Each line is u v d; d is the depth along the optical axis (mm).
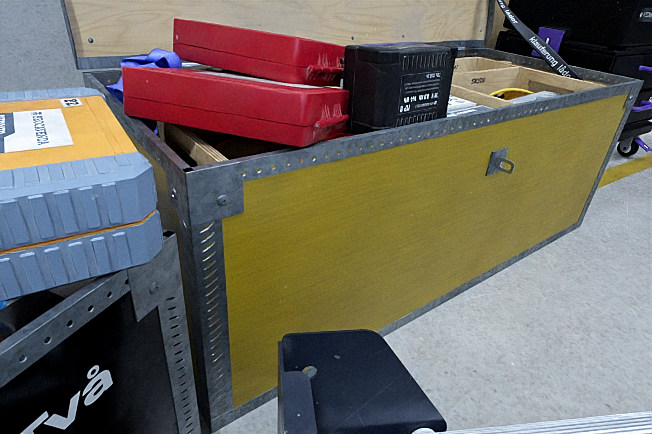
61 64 767
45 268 213
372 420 338
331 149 354
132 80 353
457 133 454
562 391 502
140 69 349
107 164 220
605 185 1042
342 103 392
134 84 354
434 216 501
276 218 352
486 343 560
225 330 373
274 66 390
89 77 475
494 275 690
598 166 764
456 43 862
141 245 236
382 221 443
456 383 501
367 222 428
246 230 338
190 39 441
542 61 824
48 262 211
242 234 337
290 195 350
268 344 419
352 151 369
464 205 532
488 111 471
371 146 382
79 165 216
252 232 343
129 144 250
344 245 422
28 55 734
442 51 411
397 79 386
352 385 325
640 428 351
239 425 436
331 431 334
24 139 244
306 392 262
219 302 354
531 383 509
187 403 348
